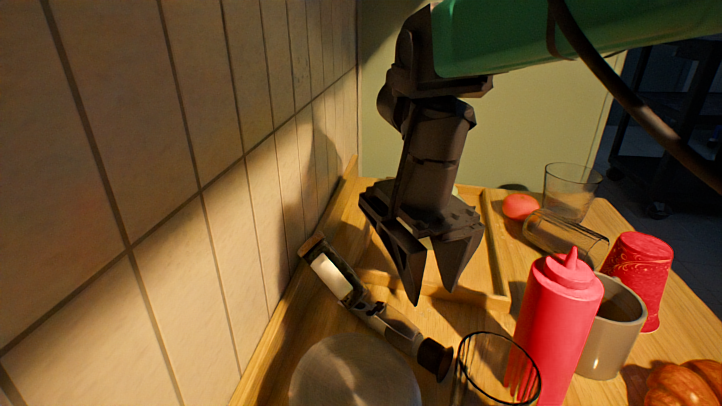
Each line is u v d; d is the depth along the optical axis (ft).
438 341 1.365
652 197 6.492
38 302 0.474
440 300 1.556
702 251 5.768
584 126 2.370
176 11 0.698
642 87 10.968
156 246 0.687
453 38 0.751
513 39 0.605
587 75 2.246
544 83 2.335
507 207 2.064
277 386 1.229
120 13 0.570
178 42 0.709
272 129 1.195
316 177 1.777
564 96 2.332
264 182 1.161
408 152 1.064
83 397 0.551
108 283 0.583
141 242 0.651
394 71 0.969
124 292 0.617
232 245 0.980
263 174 1.149
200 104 0.794
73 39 0.497
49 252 0.484
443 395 1.175
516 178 2.645
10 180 0.431
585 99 2.303
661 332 1.358
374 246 1.908
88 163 0.532
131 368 0.645
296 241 1.528
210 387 0.917
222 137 0.893
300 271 1.500
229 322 0.997
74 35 0.498
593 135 2.376
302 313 1.513
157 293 0.699
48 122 0.471
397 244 1.066
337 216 2.087
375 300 1.573
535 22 0.554
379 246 1.906
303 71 1.468
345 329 1.436
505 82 2.400
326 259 1.461
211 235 0.878
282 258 1.373
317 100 1.697
